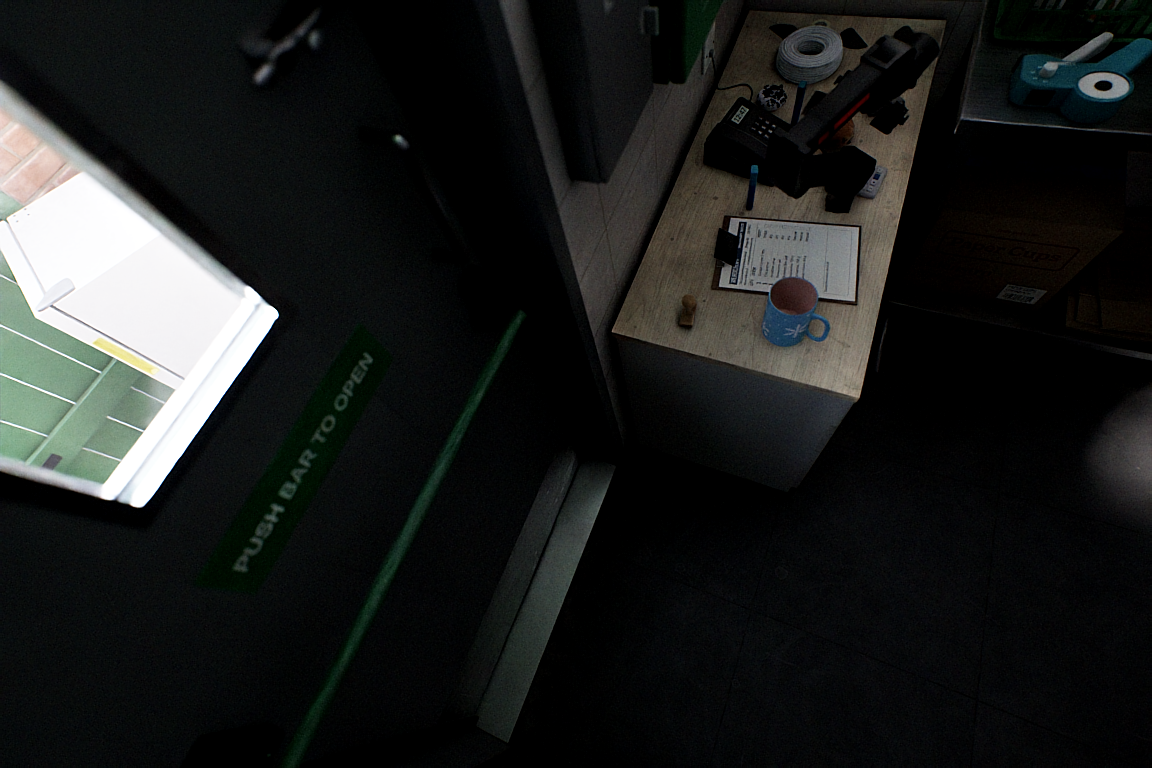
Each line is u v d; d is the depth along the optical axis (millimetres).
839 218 1310
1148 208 1796
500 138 719
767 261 1286
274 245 588
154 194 468
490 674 1671
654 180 1323
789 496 1776
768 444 1502
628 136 892
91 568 509
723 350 1209
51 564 479
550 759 1568
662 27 862
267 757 760
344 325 715
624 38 770
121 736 588
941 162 1675
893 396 1861
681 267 1324
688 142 1525
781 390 1215
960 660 1510
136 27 431
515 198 819
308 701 866
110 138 432
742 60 1611
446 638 1292
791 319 1093
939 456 1751
